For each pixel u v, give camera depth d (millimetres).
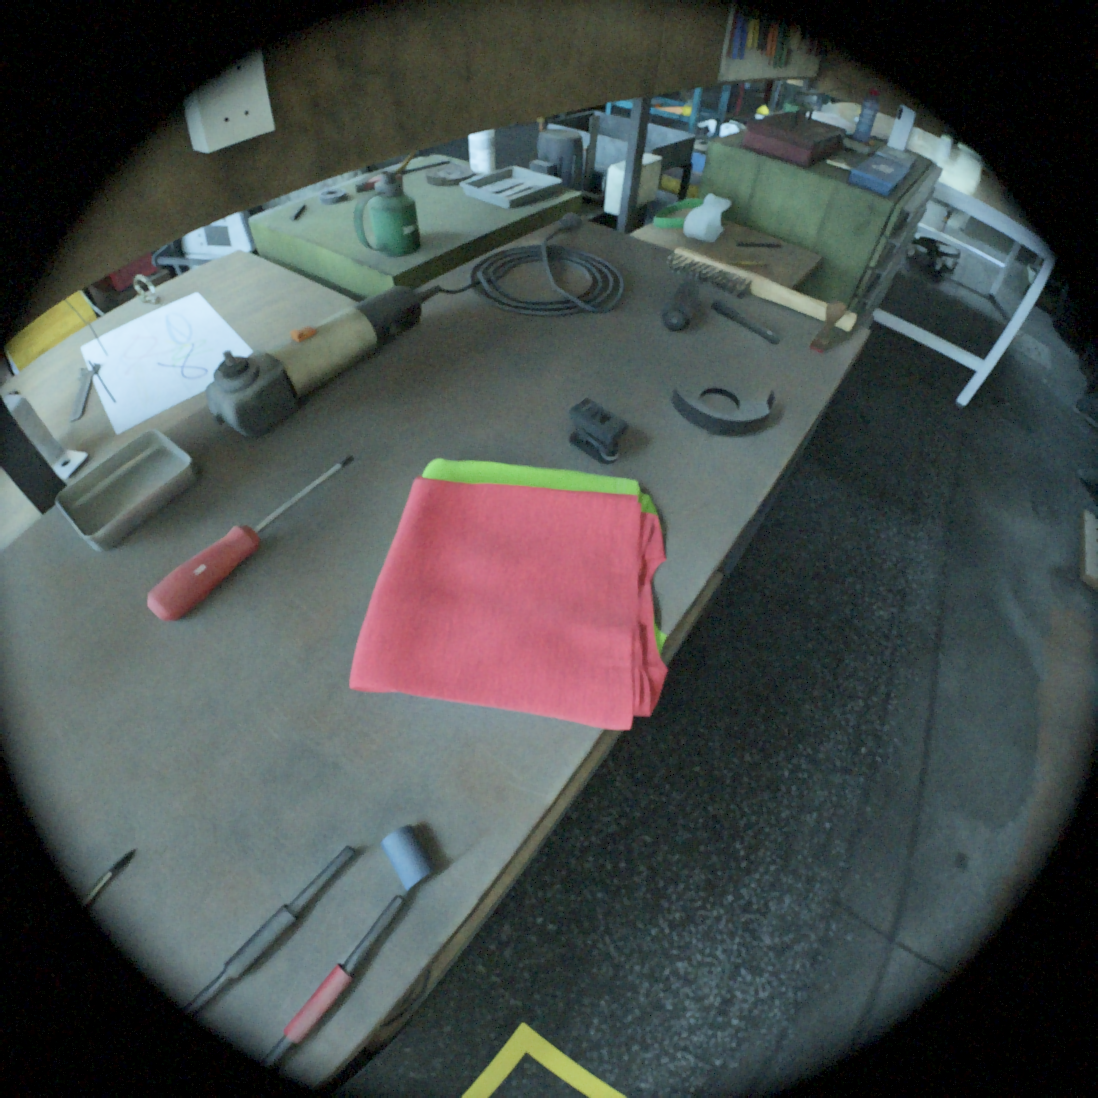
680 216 1157
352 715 353
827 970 909
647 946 941
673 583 429
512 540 422
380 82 488
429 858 297
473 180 921
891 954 919
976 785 1130
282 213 867
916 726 1220
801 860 1038
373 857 301
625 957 928
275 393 496
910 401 2031
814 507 1641
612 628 376
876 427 1909
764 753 1176
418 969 267
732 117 4087
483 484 446
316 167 496
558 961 921
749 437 542
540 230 831
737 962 924
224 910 275
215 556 394
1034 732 1207
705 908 983
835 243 1094
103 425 590
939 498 1702
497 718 357
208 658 370
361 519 454
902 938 937
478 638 367
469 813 320
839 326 687
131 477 471
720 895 998
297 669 370
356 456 500
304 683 364
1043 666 1325
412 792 325
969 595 1464
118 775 314
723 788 1127
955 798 1113
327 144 489
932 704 1255
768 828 1078
